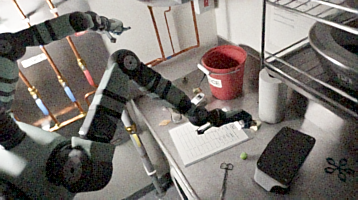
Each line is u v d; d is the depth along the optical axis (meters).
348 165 0.899
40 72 1.135
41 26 0.771
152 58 1.366
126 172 1.748
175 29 1.338
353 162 0.903
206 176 0.983
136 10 1.190
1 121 0.612
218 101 1.282
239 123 1.126
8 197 0.633
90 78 1.160
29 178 0.586
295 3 0.890
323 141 0.991
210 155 1.047
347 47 0.664
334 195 0.834
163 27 1.300
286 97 1.035
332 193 0.840
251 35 1.200
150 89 0.725
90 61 1.214
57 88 1.209
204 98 1.270
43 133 0.680
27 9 0.989
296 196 0.857
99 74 1.270
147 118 1.297
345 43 0.672
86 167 0.586
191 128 1.178
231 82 1.186
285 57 0.737
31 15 1.005
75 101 1.226
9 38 0.754
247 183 0.927
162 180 1.974
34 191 0.606
